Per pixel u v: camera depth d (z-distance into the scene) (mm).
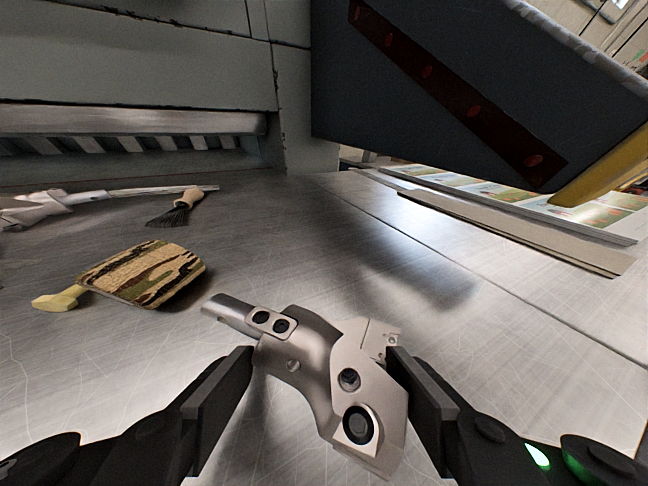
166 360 101
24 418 80
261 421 81
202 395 53
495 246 204
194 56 245
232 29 242
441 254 190
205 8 221
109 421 80
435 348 110
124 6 200
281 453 74
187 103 275
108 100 242
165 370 97
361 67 221
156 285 110
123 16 204
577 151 114
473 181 396
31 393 88
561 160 120
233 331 115
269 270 163
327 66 269
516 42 118
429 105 174
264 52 269
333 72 263
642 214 265
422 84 172
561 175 123
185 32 228
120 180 373
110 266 103
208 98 280
